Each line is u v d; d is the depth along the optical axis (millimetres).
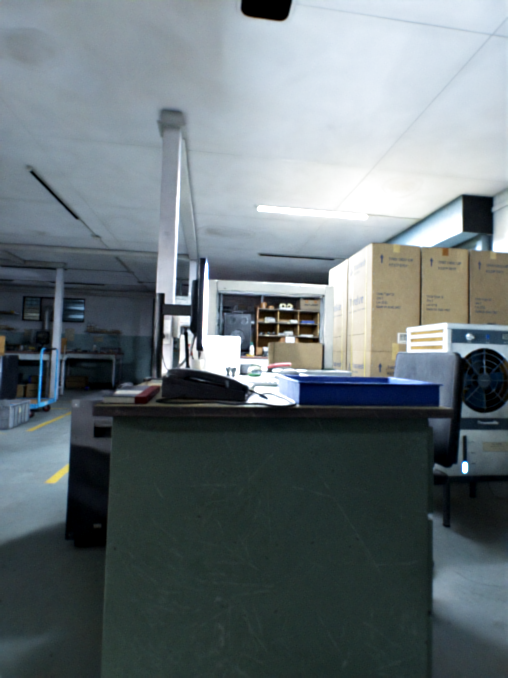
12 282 8328
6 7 1585
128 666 733
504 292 2800
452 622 1242
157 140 2562
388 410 797
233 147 2625
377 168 2864
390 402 826
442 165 2793
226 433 778
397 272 2686
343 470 809
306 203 3560
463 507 2211
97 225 4351
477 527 1952
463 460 1965
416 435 835
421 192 3257
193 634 752
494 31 1643
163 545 751
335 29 1653
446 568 1561
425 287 2714
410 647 814
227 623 762
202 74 1942
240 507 775
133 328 9082
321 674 785
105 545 1661
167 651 744
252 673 765
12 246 5194
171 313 1360
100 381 8927
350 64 1850
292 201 3523
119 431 748
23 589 1343
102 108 2236
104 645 729
